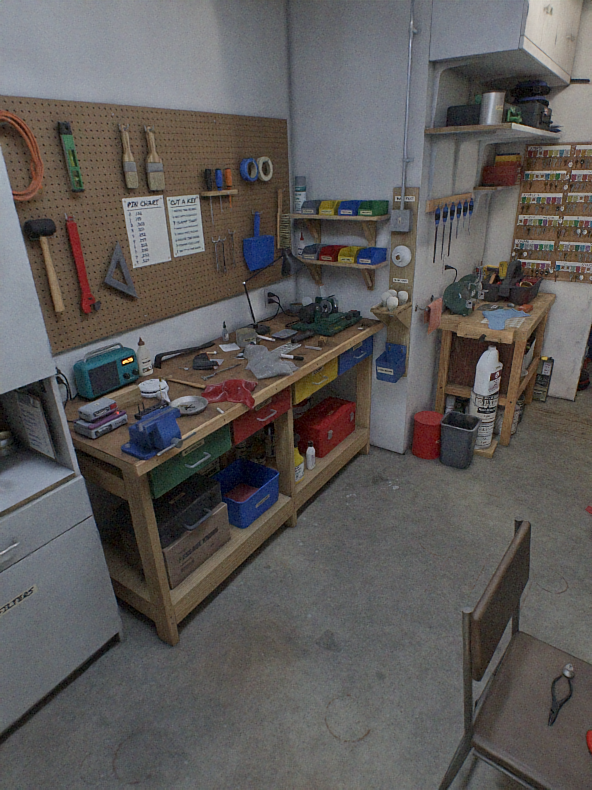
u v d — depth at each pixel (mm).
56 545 1618
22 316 1367
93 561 1761
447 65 2329
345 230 2851
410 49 2265
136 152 1994
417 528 2564
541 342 3597
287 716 1699
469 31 2158
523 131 2454
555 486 2852
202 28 2151
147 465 1571
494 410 3078
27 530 1519
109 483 1744
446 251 3070
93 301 1941
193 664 1892
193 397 1942
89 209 1880
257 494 2310
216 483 2126
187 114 2161
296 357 2322
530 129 2508
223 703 1748
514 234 3622
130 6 1856
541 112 2596
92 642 1838
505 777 1502
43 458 1724
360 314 3000
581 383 3997
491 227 3707
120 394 1879
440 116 2544
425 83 2333
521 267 3684
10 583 1508
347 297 3008
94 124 1822
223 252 2504
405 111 2379
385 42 2363
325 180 2806
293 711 1715
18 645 1576
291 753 1589
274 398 2150
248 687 1801
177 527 1920
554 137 3159
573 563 2302
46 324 1838
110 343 2116
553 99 3203
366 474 3028
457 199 2837
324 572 2306
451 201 2901
